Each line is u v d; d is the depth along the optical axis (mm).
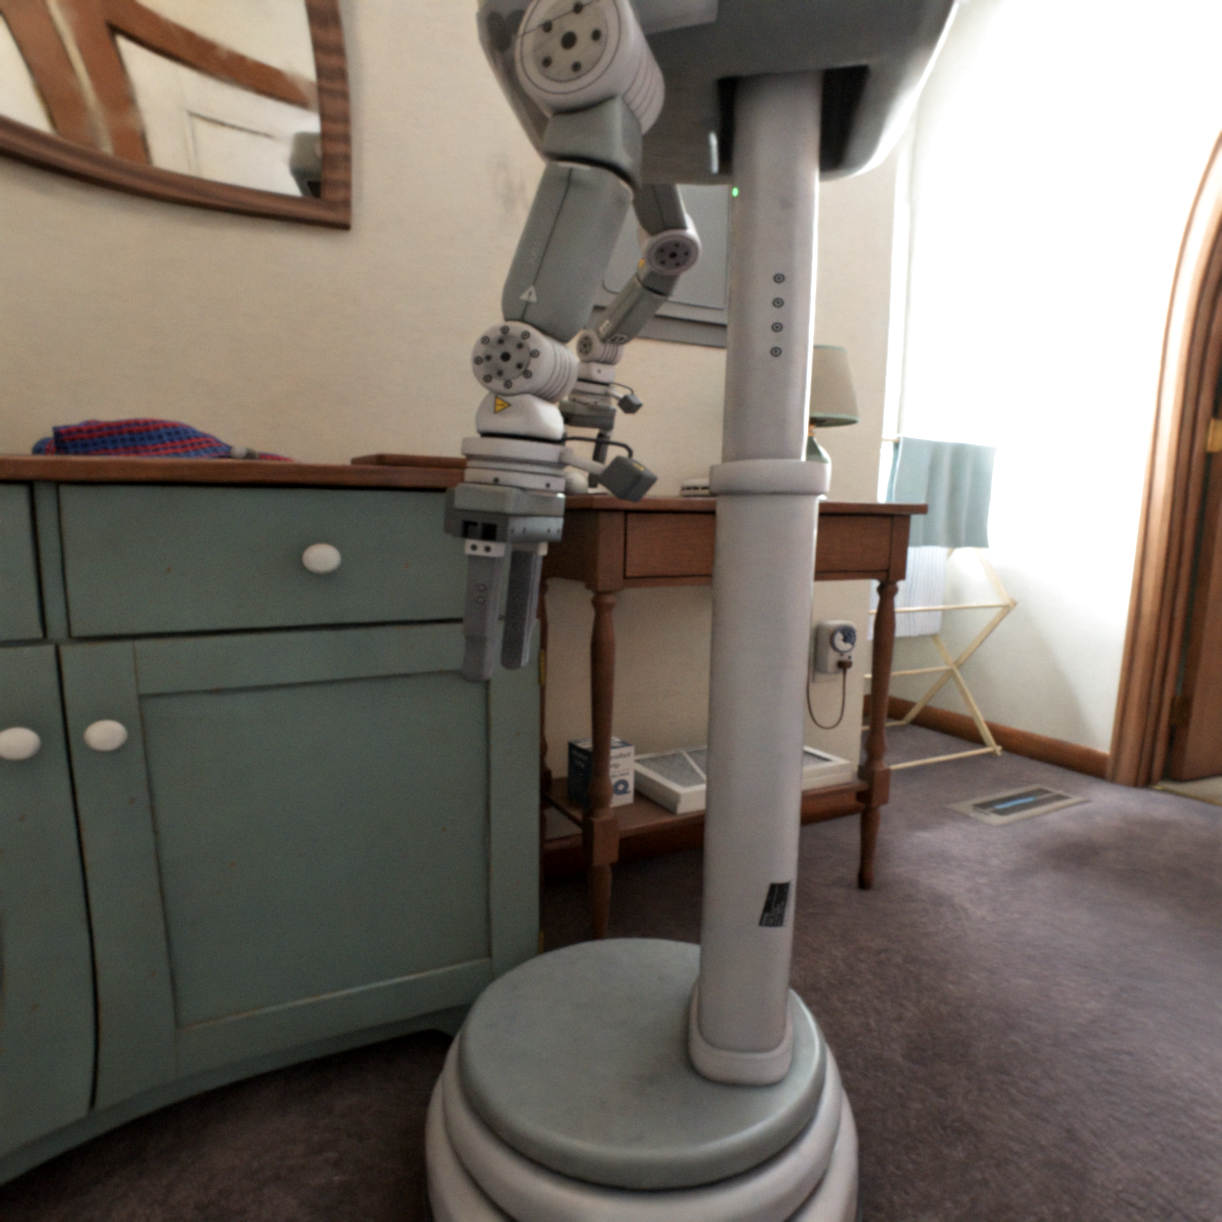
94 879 741
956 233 2306
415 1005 919
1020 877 1471
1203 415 1832
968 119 2245
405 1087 901
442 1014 957
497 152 1203
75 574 702
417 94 1136
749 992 689
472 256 1214
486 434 500
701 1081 703
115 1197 792
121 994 768
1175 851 1584
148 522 723
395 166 1139
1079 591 2077
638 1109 666
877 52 536
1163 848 1598
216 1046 819
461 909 936
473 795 919
